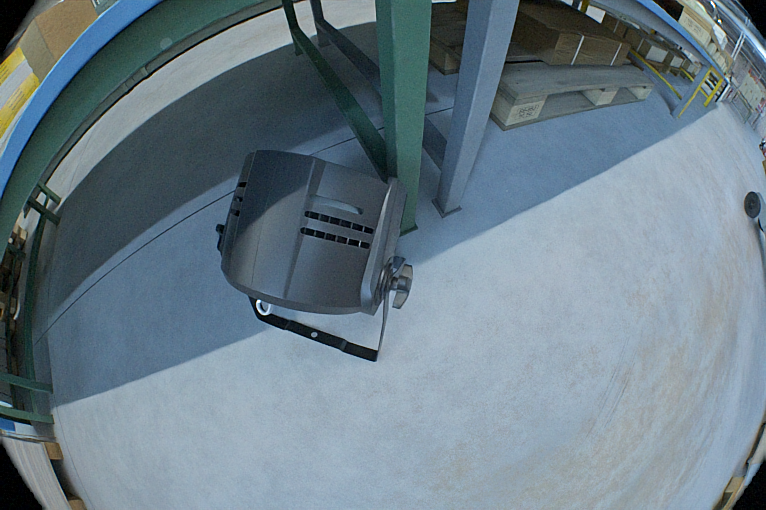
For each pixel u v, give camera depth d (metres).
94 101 0.093
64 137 0.088
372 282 0.307
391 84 0.248
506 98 0.604
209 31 1.221
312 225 0.261
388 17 0.176
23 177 0.063
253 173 0.260
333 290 0.281
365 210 0.287
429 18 0.181
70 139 0.990
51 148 0.081
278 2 1.294
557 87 0.582
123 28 0.065
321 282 0.272
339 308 0.291
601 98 0.699
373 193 0.290
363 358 0.468
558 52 0.589
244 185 0.360
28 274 0.447
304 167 0.250
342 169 0.265
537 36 0.598
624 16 1.964
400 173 0.385
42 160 0.078
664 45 0.989
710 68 0.381
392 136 0.325
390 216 0.308
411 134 0.320
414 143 0.338
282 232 0.254
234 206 0.286
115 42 0.072
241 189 0.278
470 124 0.346
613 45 0.590
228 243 0.281
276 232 0.253
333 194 0.265
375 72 0.607
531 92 0.568
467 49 0.255
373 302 0.317
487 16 0.194
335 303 0.285
